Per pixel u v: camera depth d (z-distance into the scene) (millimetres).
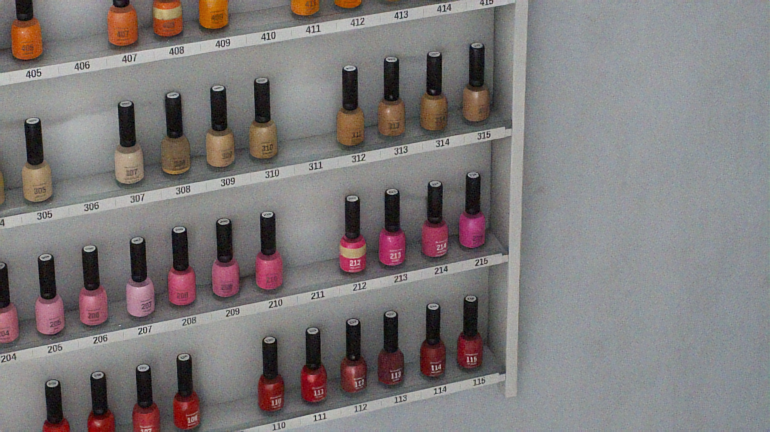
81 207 1988
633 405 2433
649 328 2397
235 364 2193
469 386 2242
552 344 2354
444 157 2188
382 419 2308
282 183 2129
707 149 2327
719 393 2475
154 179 2036
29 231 2045
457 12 2126
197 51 1969
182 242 2072
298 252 2168
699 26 2258
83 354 2121
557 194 2276
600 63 2230
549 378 2372
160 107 2045
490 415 2361
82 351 2119
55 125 2011
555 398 2386
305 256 2173
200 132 2071
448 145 2113
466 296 2238
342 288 2133
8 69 1920
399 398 2214
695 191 2344
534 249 2293
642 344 2402
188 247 2117
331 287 2134
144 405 2124
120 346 2133
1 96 1979
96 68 1938
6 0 1943
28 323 2074
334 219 2168
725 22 2269
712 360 2451
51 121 2008
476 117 2131
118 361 2140
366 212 2179
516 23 2086
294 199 2141
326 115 2116
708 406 2476
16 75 1911
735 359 2463
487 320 2291
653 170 2311
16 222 1969
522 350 2342
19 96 1985
